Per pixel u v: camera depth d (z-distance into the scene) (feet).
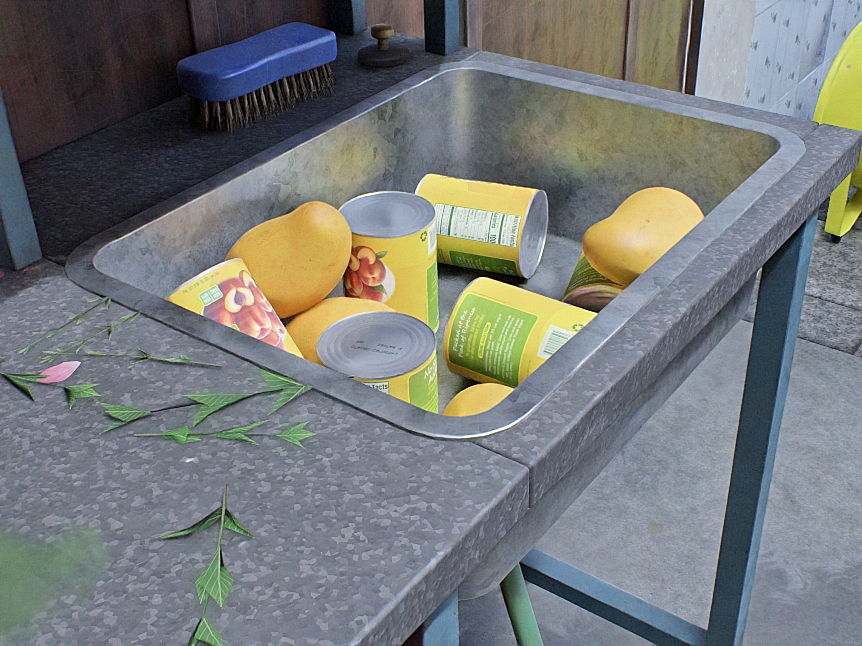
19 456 1.859
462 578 1.715
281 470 1.808
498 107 3.309
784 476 5.461
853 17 8.336
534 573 4.235
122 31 2.999
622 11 5.302
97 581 1.614
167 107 3.138
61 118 2.926
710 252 2.357
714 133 2.929
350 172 3.058
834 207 7.196
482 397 2.378
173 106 3.143
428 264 2.832
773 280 3.044
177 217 2.594
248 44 3.066
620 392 2.017
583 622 4.726
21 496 1.774
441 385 2.771
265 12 3.407
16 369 2.073
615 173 3.160
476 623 4.740
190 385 2.013
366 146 3.085
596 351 2.057
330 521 1.704
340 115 3.024
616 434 2.465
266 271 2.619
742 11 6.346
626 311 2.156
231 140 2.930
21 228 2.355
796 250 2.961
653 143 3.049
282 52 3.017
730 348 6.394
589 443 1.970
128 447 1.870
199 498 1.757
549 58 4.881
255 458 1.835
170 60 3.163
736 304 2.885
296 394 1.968
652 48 5.692
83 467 1.830
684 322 2.181
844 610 4.737
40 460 1.848
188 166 2.802
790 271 3.000
